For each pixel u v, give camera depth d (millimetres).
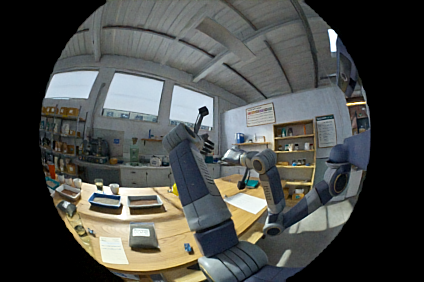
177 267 126
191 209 128
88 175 1238
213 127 3756
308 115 1575
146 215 401
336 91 805
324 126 1218
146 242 194
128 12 543
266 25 1085
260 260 53
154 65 2489
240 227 356
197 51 2231
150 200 569
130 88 2153
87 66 1083
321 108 1267
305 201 194
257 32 1315
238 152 426
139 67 2207
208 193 136
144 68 2304
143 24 1082
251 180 1071
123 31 1010
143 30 1209
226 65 2701
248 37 1532
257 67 2636
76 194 202
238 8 846
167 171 2010
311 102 1483
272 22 932
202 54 2382
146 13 802
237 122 3307
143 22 1024
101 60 1383
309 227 530
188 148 199
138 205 464
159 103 2708
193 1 734
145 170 1740
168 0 623
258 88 3845
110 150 1738
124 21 736
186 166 175
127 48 1637
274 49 1725
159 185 1864
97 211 232
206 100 3691
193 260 166
